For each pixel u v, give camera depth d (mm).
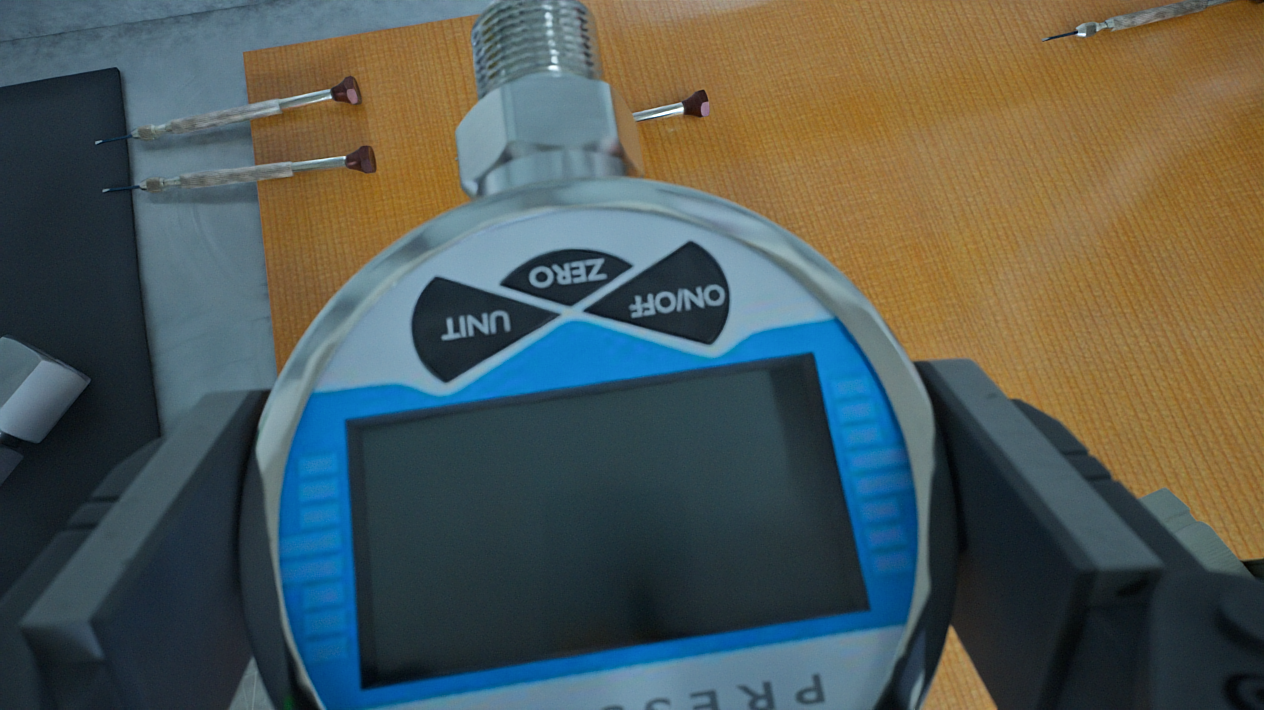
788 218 314
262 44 338
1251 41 347
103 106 323
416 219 310
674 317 88
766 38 342
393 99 327
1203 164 327
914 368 86
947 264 309
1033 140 329
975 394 86
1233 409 293
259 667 78
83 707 61
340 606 81
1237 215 320
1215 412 293
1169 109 335
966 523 82
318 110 324
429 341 88
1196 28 349
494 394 86
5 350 260
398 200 312
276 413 85
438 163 318
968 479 81
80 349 290
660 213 90
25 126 319
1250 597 57
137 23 340
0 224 305
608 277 89
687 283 89
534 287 89
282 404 85
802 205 316
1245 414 293
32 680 55
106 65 333
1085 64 341
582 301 89
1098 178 324
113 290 297
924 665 78
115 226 306
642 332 88
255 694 249
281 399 85
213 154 321
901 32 345
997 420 82
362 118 324
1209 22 350
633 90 332
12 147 316
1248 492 284
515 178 110
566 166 109
